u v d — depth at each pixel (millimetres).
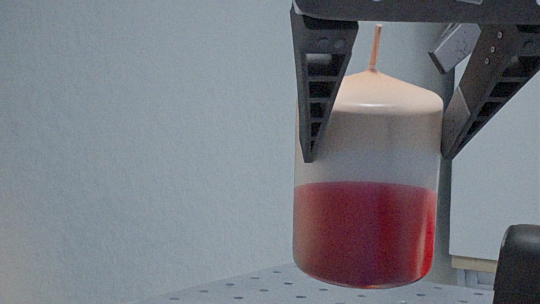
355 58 1568
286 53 1361
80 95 979
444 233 1997
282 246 1375
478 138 1734
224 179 1230
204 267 1197
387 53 1686
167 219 1123
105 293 1028
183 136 1145
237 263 1267
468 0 280
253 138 1290
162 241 1116
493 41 322
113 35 1022
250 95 1278
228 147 1235
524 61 328
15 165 903
